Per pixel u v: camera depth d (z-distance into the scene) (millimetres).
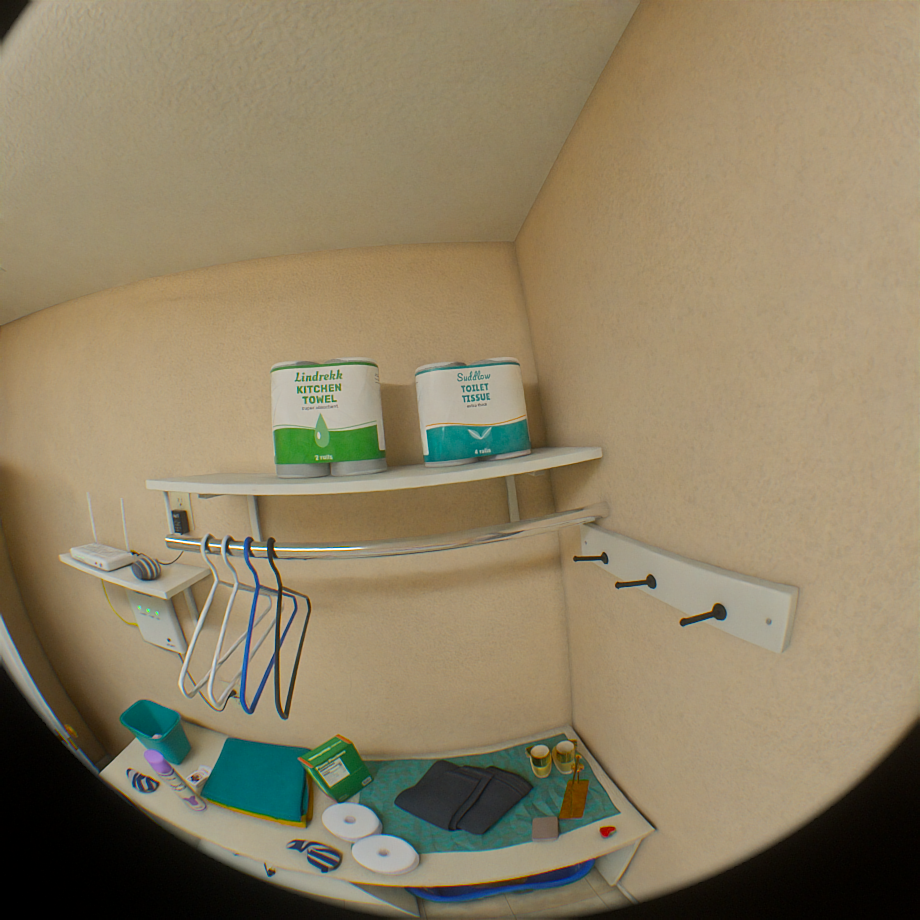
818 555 184
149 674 422
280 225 743
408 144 588
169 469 667
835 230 176
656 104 355
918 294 107
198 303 789
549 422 852
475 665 693
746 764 120
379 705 608
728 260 307
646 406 476
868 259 150
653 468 459
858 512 153
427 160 640
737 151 260
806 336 223
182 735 282
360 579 711
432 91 474
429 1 309
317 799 284
